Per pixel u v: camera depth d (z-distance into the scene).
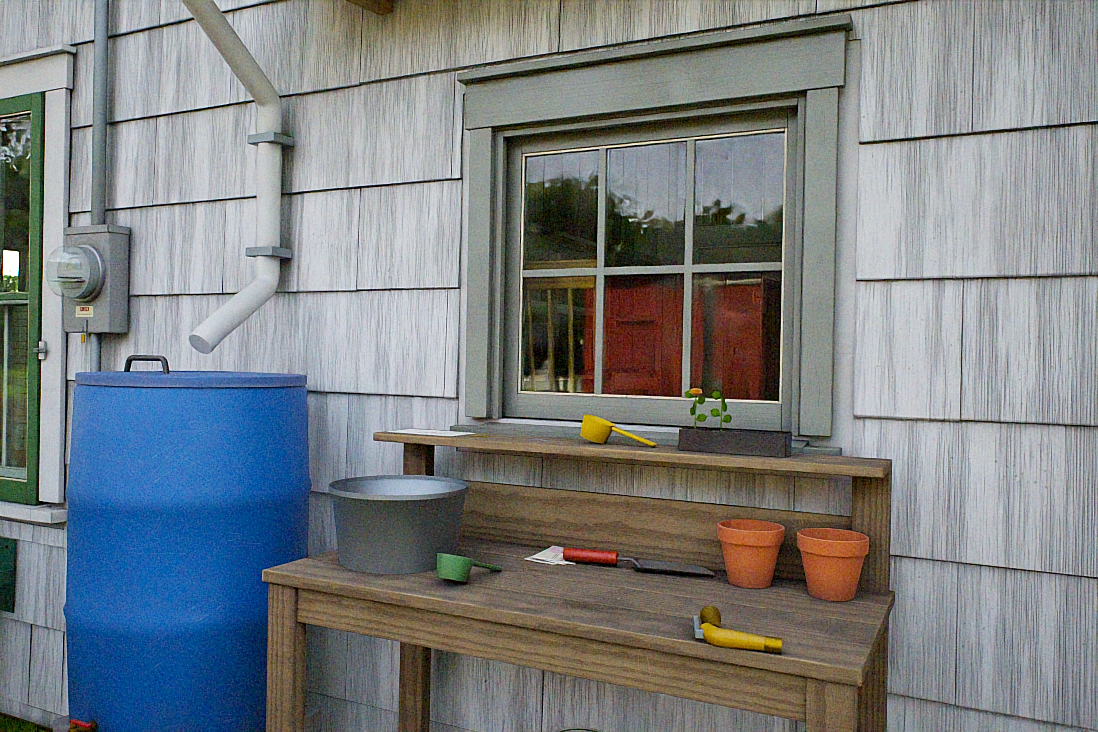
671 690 1.443
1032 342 1.711
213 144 2.707
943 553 1.775
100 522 1.998
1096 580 1.665
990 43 1.746
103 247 2.809
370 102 2.439
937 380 1.784
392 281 2.393
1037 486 1.706
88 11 2.969
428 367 2.342
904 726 1.814
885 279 1.831
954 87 1.773
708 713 1.998
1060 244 1.687
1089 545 1.664
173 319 2.784
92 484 2.011
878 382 1.834
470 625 1.617
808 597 1.689
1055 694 1.687
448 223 2.319
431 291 2.347
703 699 1.419
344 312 2.476
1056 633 1.691
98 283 2.796
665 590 1.721
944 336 1.781
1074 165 1.682
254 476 2.074
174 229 2.784
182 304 2.768
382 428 2.414
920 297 1.804
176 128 2.783
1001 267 1.731
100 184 2.865
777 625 1.506
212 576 2.014
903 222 1.815
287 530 2.164
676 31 2.033
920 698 1.793
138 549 1.977
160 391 1.988
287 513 2.163
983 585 1.750
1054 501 1.692
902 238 1.815
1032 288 1.714
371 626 1.719
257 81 2.431
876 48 1.843
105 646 1.993
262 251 2.490
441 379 2.322
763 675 1.376
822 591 1.670
